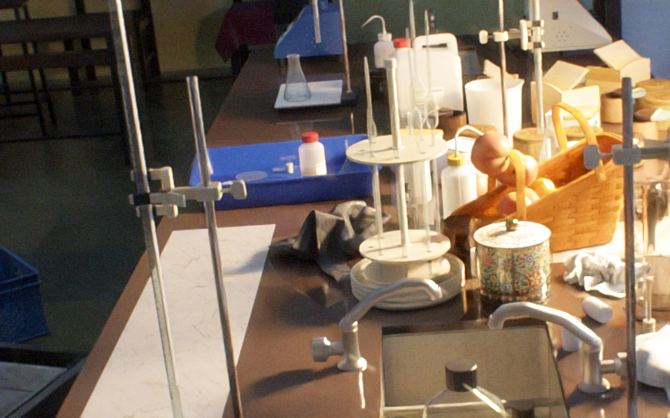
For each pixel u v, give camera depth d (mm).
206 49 8973
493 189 2808
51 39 6611
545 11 4383
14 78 9063
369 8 8858
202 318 2539
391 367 2471
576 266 2570
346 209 2843
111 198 6309
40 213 6169
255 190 3142
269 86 4406
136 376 2311
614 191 2702
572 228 2708
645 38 5269
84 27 6657
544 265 2471
